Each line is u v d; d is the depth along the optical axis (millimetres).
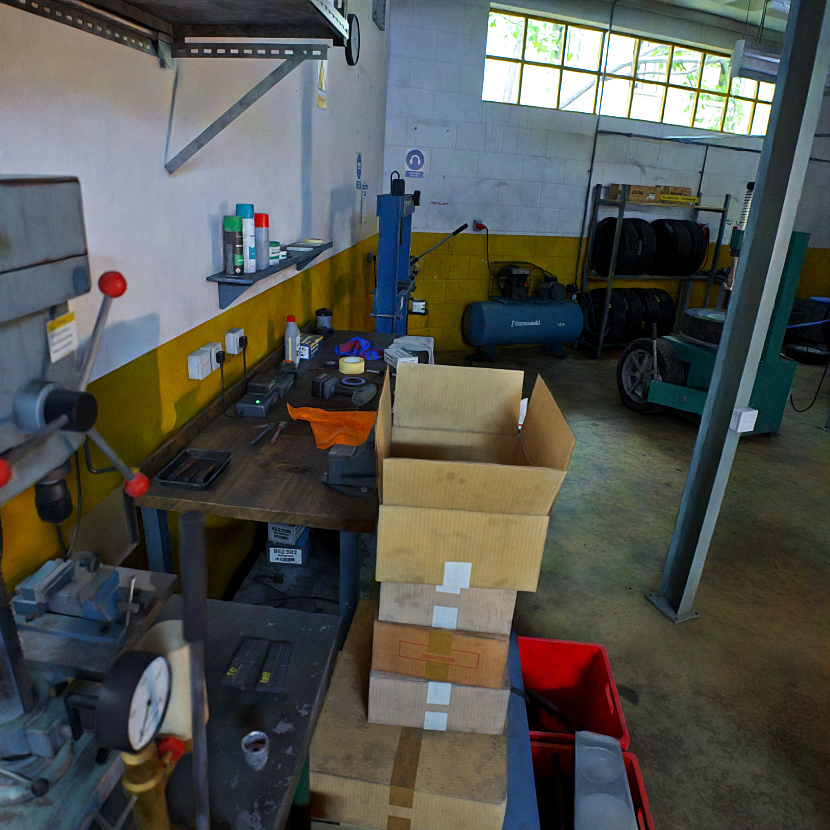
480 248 6207
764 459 4264
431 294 6206
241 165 2292
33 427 677
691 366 4703
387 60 5249
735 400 2251
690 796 1816
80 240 727
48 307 726
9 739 736
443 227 5990
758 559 3071
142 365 1723
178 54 1606
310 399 2414
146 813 681
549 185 6214
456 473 969
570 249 6571
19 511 1264
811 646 2469
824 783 1859
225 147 2131
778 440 4617
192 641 582
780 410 4584
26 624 871
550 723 2048
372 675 1274
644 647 2439
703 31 6168
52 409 674
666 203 6279
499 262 6118
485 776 1216
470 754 1263
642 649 2427
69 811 761
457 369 1375
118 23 1382
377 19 4446
